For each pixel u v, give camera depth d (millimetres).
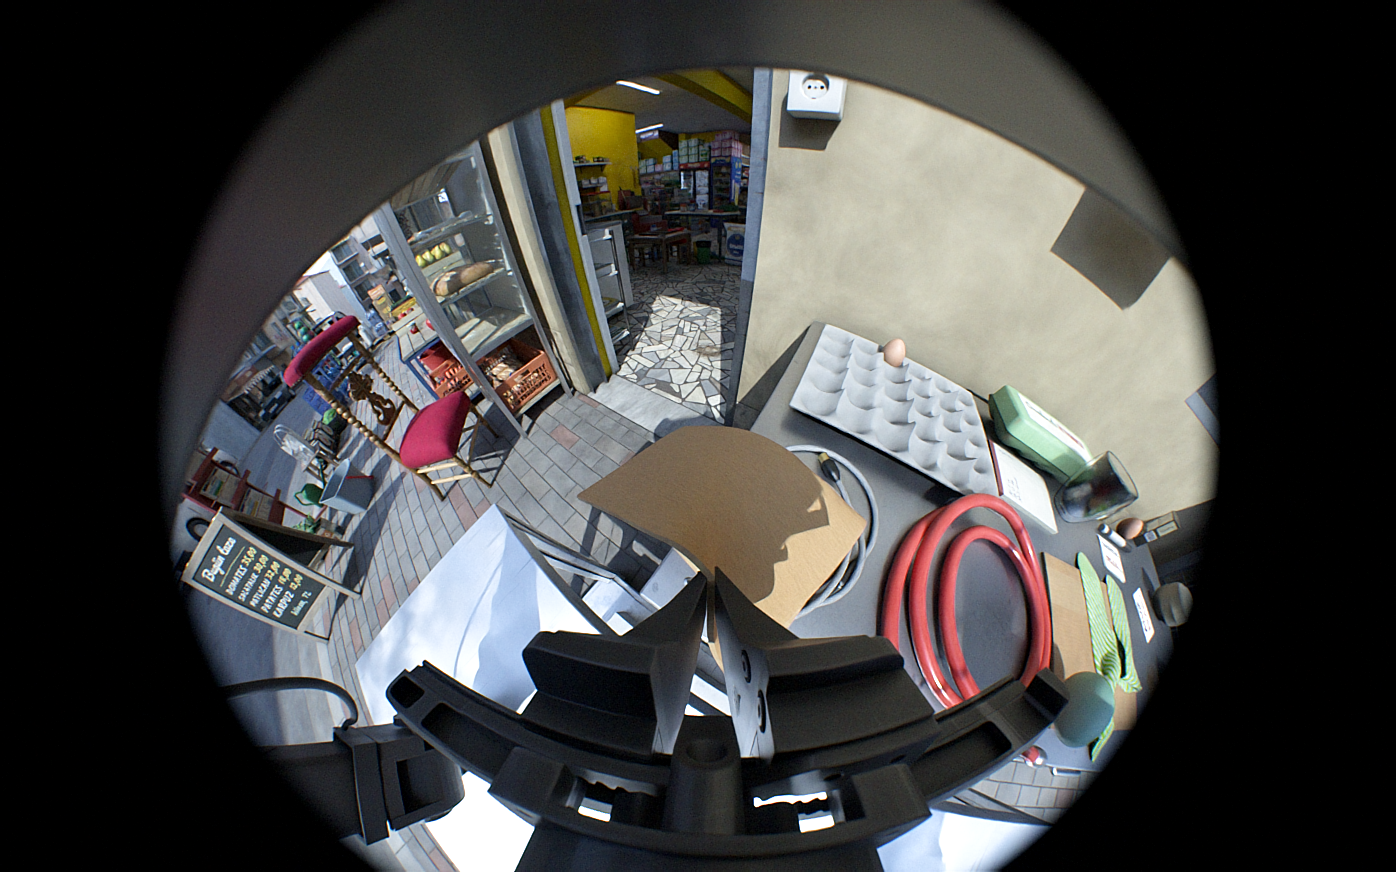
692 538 106
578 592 813
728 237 2987
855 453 245
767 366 618
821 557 139
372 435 602
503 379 1321
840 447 251
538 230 743
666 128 4004
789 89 160
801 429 268
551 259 891
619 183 3773
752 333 576
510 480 1123
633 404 1430
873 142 180
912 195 203
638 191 4232
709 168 4791
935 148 135
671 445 225
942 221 199
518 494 1074
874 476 225
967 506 157
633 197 3827
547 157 573
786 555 137
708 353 1731
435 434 790
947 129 105
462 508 1012
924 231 227
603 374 1513
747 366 657
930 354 344
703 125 3836
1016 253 146
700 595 79
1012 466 201
